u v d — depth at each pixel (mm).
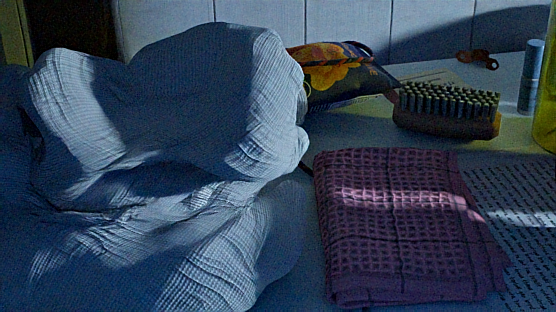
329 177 631
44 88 499
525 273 566
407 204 603
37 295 484
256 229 509
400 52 893
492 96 700
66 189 478
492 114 689
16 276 478
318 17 852
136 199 491
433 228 578
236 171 490
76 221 476
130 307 477
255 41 535
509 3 891
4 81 577
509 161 687
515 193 647
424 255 552
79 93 514
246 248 498
